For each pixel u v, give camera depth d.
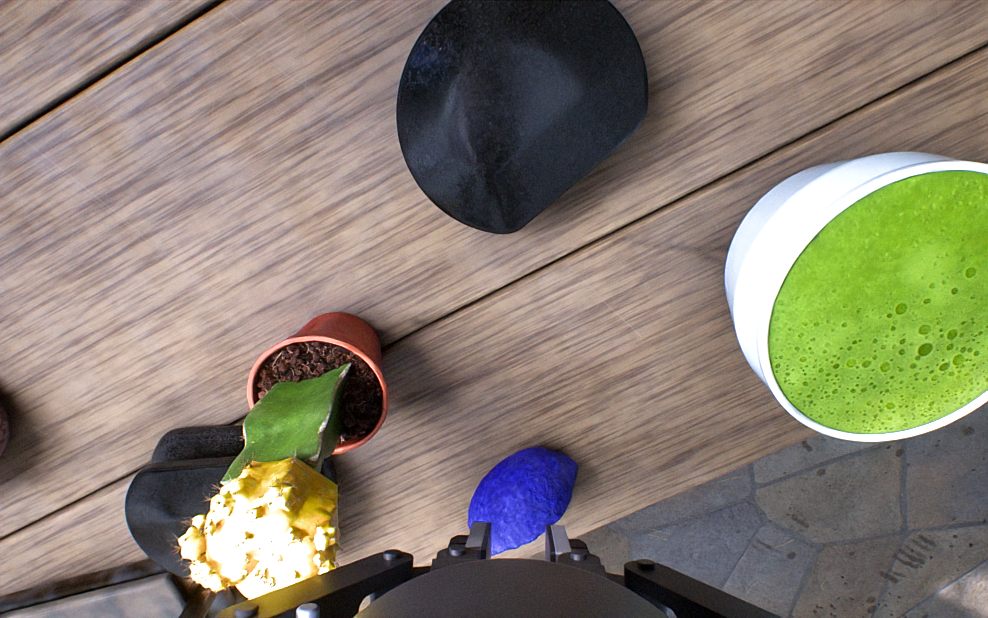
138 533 0.271
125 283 0.258
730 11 0.225
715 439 0.303
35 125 0.231
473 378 0.283
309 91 0.230
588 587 0.082
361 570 0.158
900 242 0.192
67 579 0.318
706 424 0.299
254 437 0.203
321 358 0.232
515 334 0.275
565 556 0.174
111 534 0.311
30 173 0.238
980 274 0.198
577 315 0.273
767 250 0.206
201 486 0.261
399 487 0.307
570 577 0.085
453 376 0.283
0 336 0.265
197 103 0.230
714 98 0.237
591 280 0.266
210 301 0.263
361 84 0.230
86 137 0.233
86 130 0.232
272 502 0.158
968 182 0.186
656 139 0.243
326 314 0.262
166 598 0.305
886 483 1.433
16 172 0.238
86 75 0.225
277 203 0.247
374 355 0.246
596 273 0.265
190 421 0.286
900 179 0.184
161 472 0.259
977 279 0.199
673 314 0.274
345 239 0.254
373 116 0.235
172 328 0.267
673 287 0.269
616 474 0.309
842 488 1.434
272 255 0.255
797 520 1.469
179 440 0.280
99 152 0.236
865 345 0.207
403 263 0.259
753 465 1.398
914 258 0.194
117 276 0.256
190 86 0.228
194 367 0.275
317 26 0.221
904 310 0.203
